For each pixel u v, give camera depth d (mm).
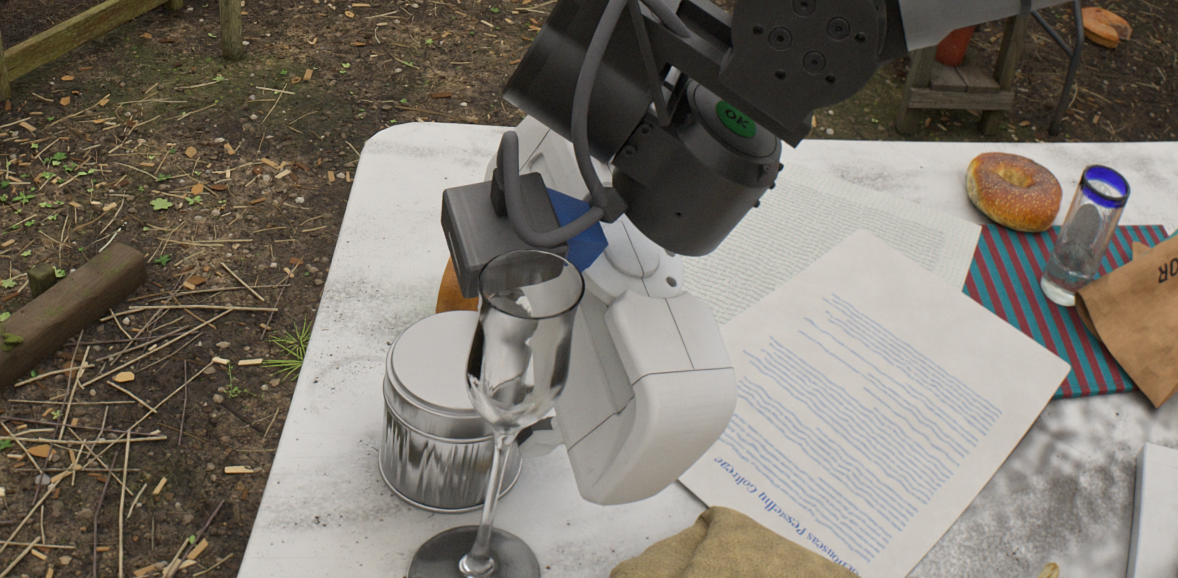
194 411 1470
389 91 2358
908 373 483
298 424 530
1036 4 264
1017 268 544
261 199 1989
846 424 462
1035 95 2042
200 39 2661
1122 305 451
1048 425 414
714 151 349
